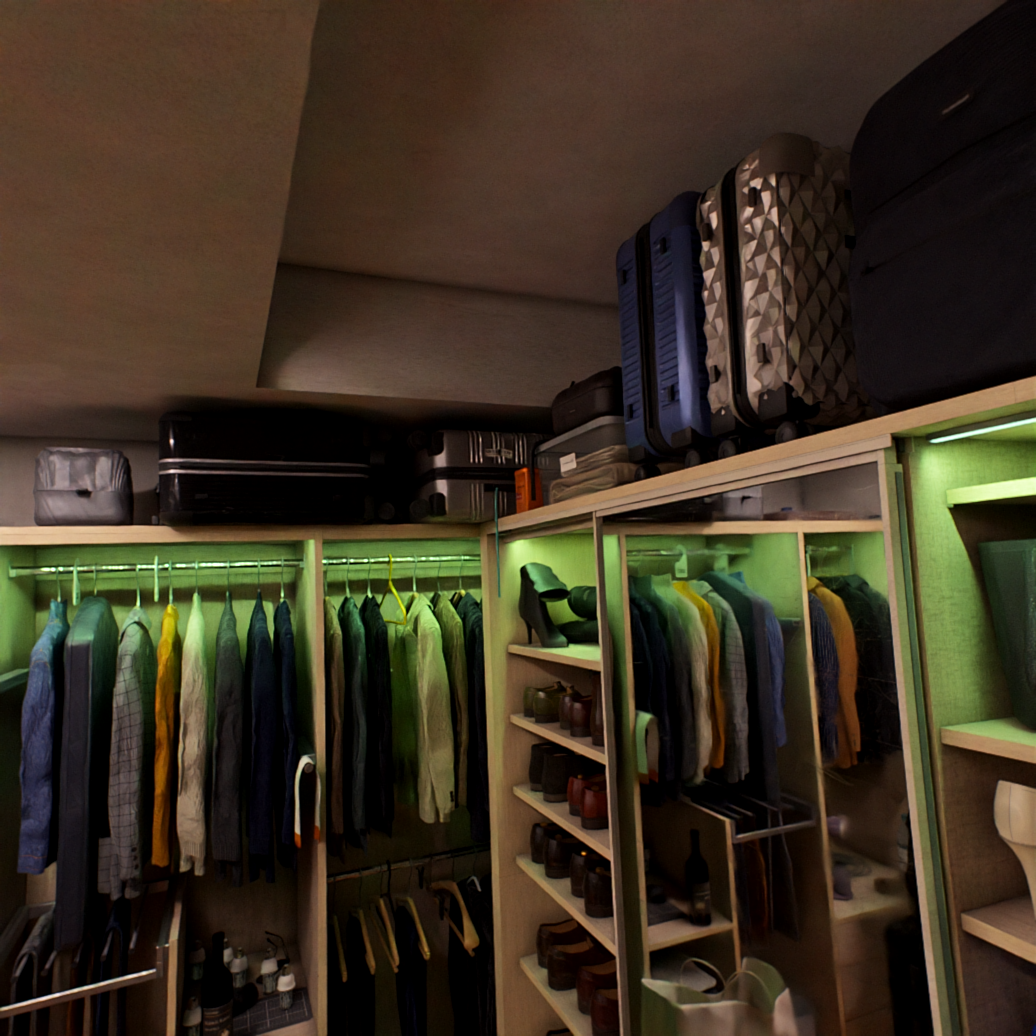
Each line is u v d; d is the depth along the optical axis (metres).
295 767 1.991
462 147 1.430
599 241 1.845
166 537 1.905
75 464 1.893
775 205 1.119
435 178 1.533
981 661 0.912
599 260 1.955
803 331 1.111
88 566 2.059
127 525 1.981
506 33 1.146
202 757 1.932
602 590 1.554
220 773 1.932
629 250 1.492
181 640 2.417
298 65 0.726
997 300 0.850
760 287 1.142
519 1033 2.094
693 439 1.316
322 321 1.926
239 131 0.824
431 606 2.323
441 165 1.487
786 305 1.108
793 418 1.120
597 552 1.557
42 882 2.220
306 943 2.221
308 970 2.166
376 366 1.972
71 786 1.790
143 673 2.166
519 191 1.596
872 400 1.069
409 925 2.314
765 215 1.136
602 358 2.258
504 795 2.139
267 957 2.189
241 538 1.976
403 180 1.536
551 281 2.077
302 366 1.895
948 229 0.900
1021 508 0.968
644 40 1.173
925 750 0.866
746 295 1.166
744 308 1.168
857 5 1.130
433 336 2.045
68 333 1.429
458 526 2.222
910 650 0.875
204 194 0.950
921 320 0.937
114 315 1.345
